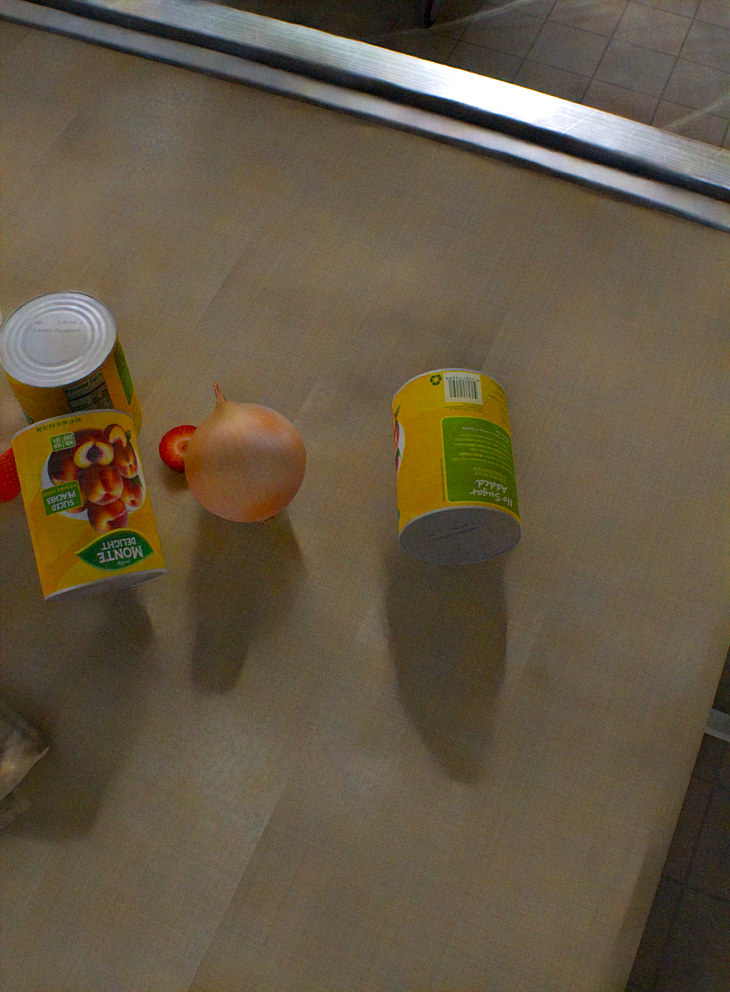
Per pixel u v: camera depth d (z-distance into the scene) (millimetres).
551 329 811
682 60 2325
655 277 837
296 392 781
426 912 602
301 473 698
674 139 894
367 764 646
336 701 665
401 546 688
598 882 610
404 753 649
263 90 948
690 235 860
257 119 927
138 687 669
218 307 821
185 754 648
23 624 690
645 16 2403
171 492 740
